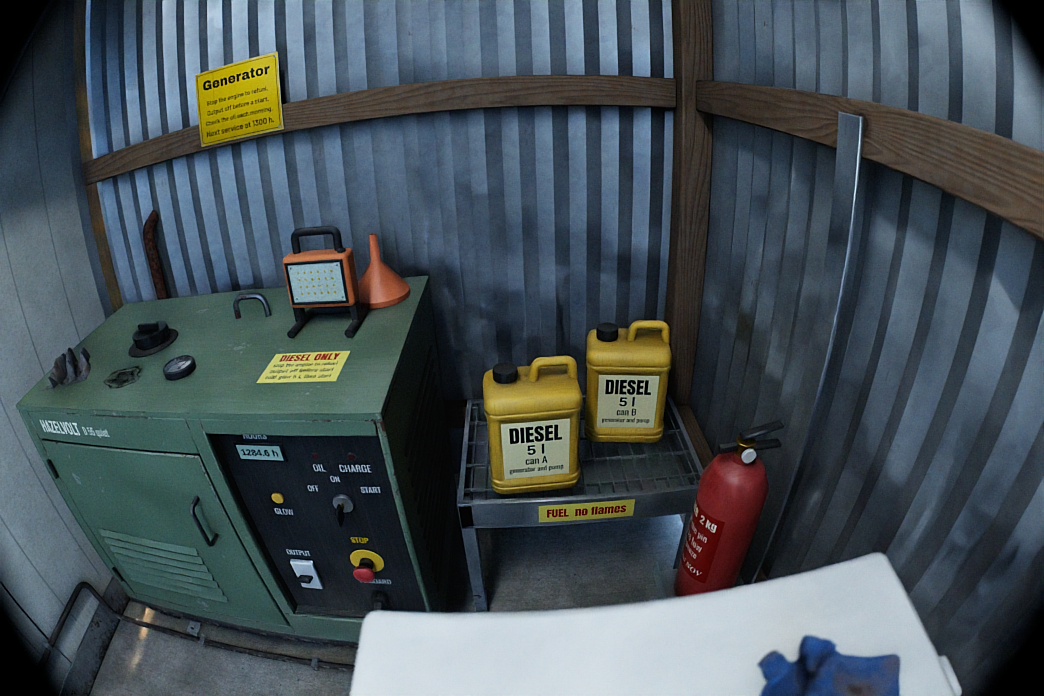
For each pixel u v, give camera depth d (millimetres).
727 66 934
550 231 1260
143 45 952
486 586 1318
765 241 882
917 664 247
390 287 1079
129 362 901
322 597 1006
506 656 318
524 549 1434
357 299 987
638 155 1185
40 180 870
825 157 649
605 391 1160
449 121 1129
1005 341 339
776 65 731
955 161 337
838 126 524
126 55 956
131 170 1075
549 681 299
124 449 785
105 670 874
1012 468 318
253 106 1037
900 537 488
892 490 528
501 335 1385
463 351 1401
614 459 1181
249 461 826
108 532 898
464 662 314
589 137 1159
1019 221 266
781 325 855
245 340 968
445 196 1218
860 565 347
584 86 1064
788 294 825
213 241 1233
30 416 751
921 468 467
